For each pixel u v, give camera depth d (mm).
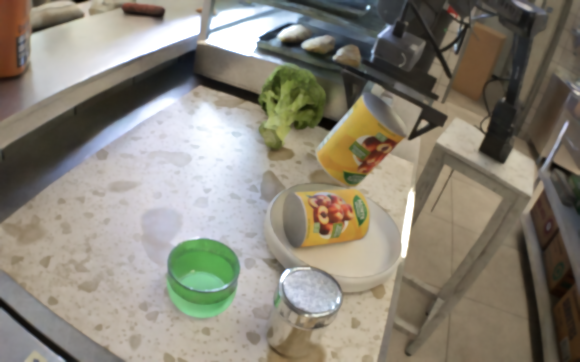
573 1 2968
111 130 699
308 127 871
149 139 700
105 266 452
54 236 464
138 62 747
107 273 445
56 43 725
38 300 381
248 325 438
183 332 409
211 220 568
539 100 3663
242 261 518
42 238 454
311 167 742
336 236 533
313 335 385
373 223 626
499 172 1021
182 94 879
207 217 571
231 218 581
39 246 442
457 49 488
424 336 1363
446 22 431
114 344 371
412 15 382
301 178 705
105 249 474
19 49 544
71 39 756
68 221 492
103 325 385
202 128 771
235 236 553
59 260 436
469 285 1176
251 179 670
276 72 761
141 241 502
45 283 402
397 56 364
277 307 383
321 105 789
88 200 536
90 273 436
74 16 1183
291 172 714
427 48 440
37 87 553
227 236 550
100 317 392
